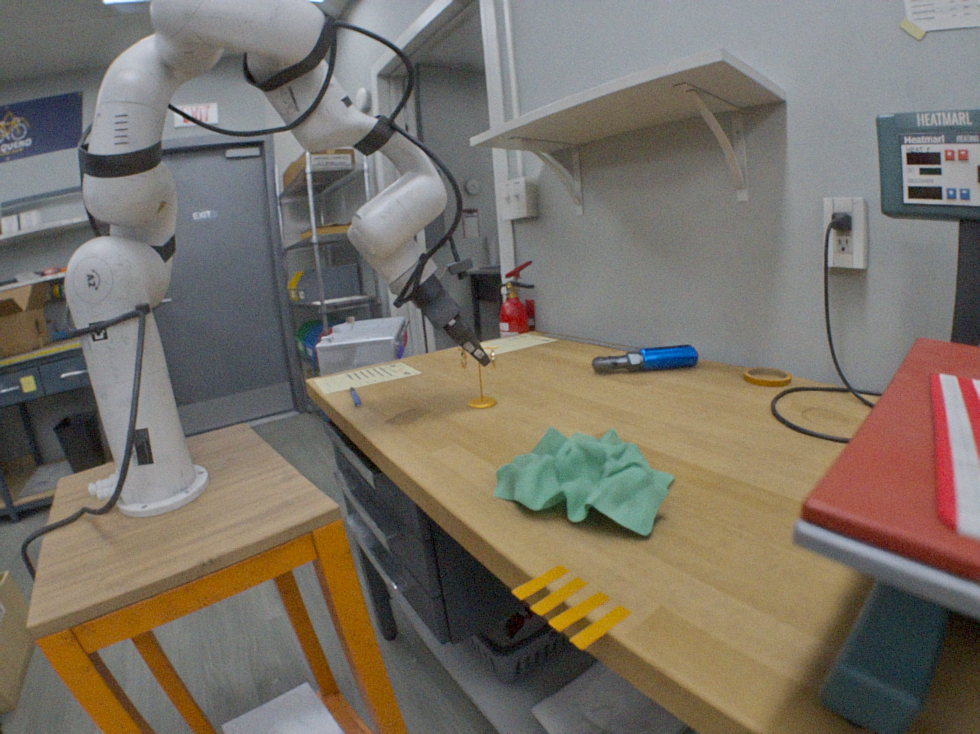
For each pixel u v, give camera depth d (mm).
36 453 2114
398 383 922
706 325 926
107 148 341
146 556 348
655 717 656
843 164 603
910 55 442
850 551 124
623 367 866
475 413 719
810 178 661
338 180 2556
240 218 2857
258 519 422
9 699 691
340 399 843
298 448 2635
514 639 938
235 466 547
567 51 1037
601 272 1147
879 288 606
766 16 616
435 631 714
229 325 2955
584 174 1112
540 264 1338
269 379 3191
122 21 1617
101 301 366
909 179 393
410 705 965
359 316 2882
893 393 222
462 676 855
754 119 714
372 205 545
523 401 758
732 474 458
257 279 3014
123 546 360
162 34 311
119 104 334
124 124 344
